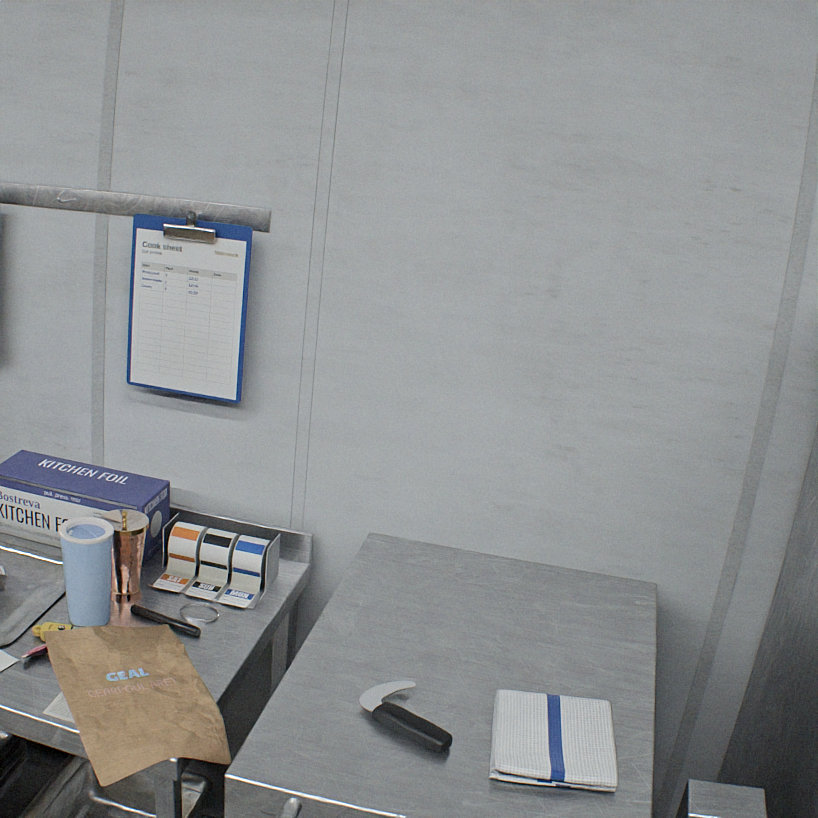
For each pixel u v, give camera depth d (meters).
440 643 1.560
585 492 1.843
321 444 1.919
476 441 1.856
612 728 1.350
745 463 1.766
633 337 1.742
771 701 1.601
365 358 1.851
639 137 1.639
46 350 1.983
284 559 1.968
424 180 1.734
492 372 1.812
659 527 1.834
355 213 1.775
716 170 1.628
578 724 1.359
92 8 1.752
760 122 1.588
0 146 1.872
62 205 1.878
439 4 1.637
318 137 1.747
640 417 1.781
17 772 2.182
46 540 1.899
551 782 1.255
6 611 1.656
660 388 1.758
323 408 1.897
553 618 1.662
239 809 1.227
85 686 1.500
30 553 1.852
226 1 1.703
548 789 1.250
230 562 1.855
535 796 1.235
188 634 1.682
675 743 1.963
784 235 1.636
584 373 1.778
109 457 2.025
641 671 1.531
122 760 1.367
